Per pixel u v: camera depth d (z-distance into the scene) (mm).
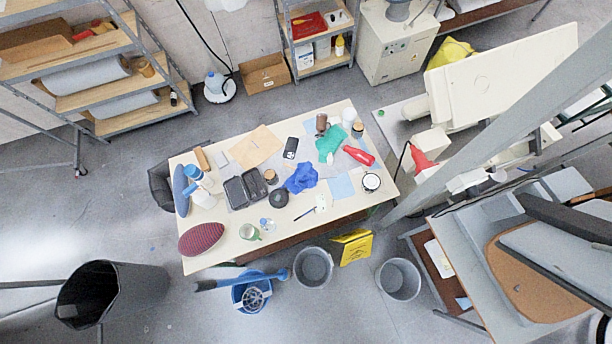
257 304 1720
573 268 785
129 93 2089
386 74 2448
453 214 1284
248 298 1704
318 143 1407
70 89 2015
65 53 1749
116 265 1523
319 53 2540
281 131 1485
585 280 741
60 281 1566
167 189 2208
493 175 1320
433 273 1677
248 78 2731
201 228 1187
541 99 475
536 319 1011
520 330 1102
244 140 1472
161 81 2101
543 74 1108
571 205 1562
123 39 1769
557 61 1104
